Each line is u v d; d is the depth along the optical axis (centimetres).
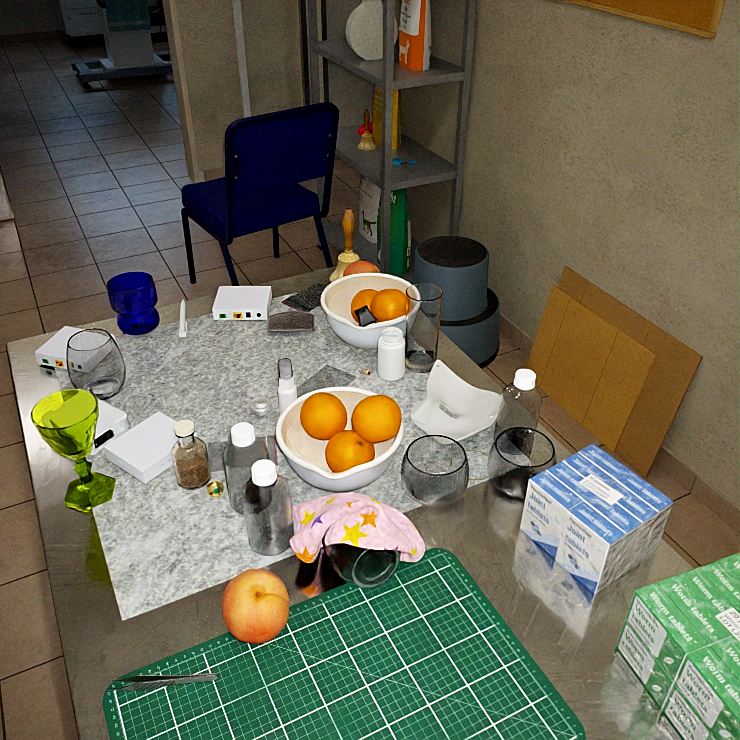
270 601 81.6
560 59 231.5
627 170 218.8
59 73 628.0
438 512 102.2
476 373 128.7
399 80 260.9
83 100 564.8
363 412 99.2
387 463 101.1
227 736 76.2
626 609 89.5
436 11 285.3
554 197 251.9
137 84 601.9
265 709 78.6
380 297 128.2
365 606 89.2
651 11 194.7
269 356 132.3
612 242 232.5
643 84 204.9
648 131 207.8
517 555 96.1
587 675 82.4
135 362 130.5
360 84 444.4
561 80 233.7
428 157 305.6
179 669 82.3
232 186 264.3
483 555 96.1
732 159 186.0
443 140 305.6
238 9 387.2
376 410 98.8
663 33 194.5
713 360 208.7
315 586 91.9
